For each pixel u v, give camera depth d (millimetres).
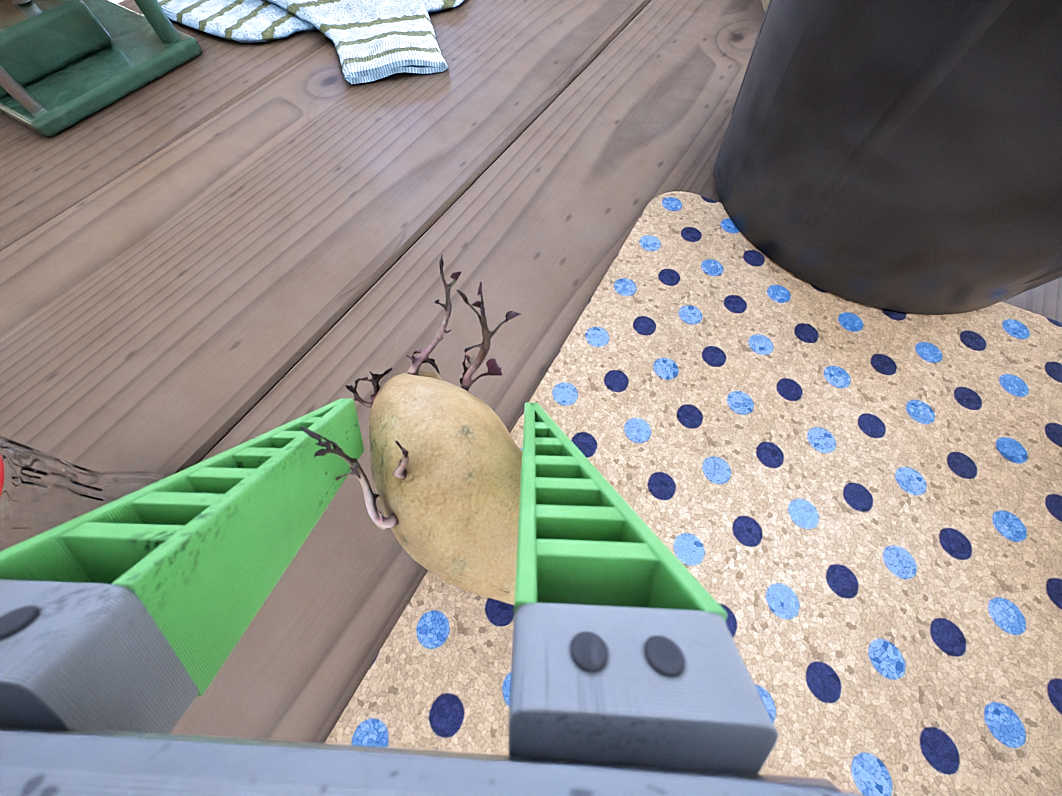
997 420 198
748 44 354
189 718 150
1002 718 148
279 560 83
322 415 107
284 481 84
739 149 234
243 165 283
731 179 246
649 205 262
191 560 61
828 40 164
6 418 201
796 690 151
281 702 152
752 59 225
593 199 270
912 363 212
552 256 248
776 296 230
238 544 71
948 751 144
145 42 327
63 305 230
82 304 231
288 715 150
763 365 211
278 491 82
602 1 387
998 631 160
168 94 318
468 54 346
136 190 271
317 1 350
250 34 344
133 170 280
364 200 269
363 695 149
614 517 66
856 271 210
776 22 193
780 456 190
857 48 156
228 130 299
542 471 83
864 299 222
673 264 240
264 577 78
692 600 50
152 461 192
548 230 257
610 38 361
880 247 193
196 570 62
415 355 217
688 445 192
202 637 64
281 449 87
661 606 57
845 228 197
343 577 170
